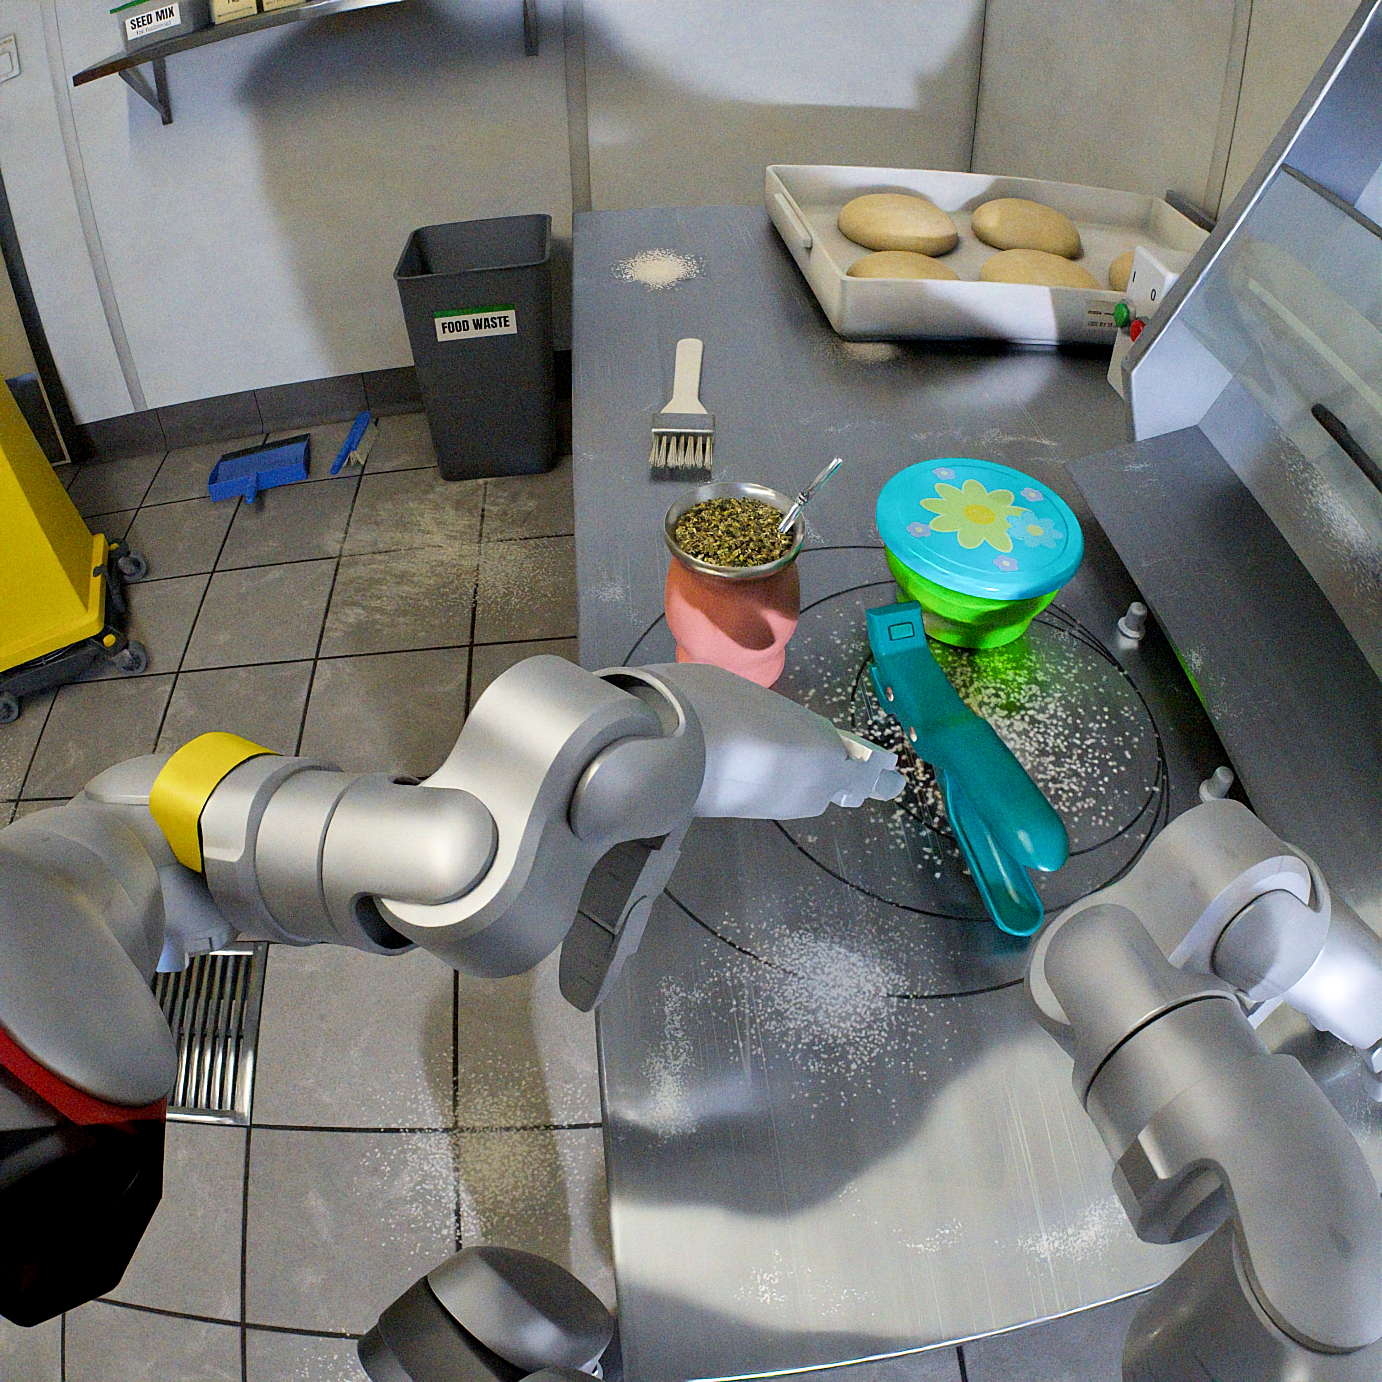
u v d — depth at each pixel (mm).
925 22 1726
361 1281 1037
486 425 2040
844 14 1713
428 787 296
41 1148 131
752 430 828
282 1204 1100
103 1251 154
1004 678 632
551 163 1942
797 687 627
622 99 1843
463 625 1832
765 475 782
